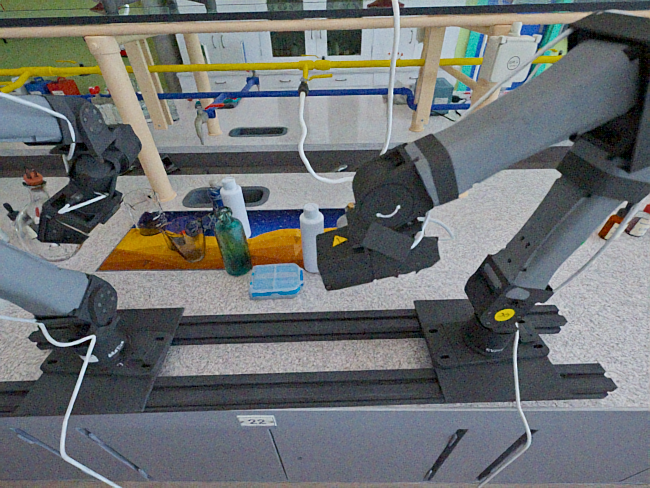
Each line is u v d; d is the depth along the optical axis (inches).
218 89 127.69
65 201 20.25
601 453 26.48
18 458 28.94
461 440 24.77
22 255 13.48
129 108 31.41
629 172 10.53
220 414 19.45
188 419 20.01
